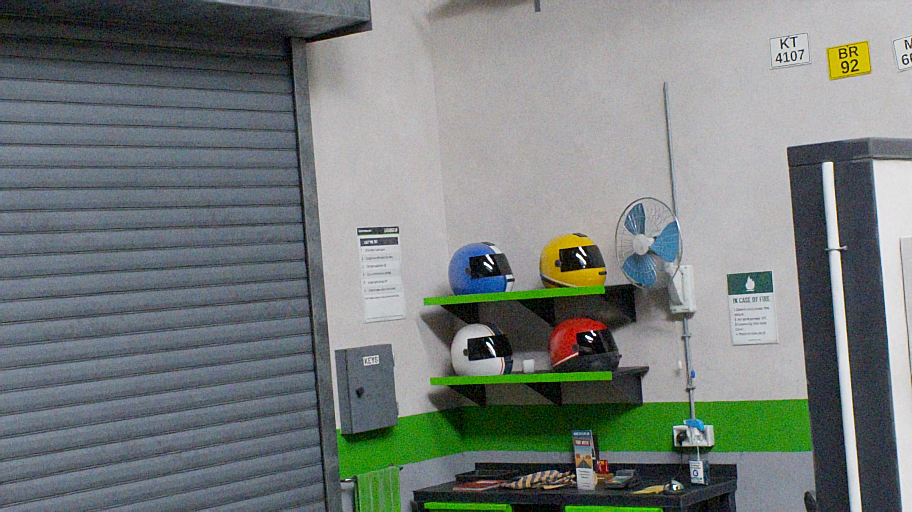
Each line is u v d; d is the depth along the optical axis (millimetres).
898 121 6402
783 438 6749
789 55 6663
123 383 6056
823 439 2324
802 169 2327
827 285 2311
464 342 7362
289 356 6777
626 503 6654
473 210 7653
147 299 6178
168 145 6325
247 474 6531
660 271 7066
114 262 6063
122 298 6082
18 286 5713
